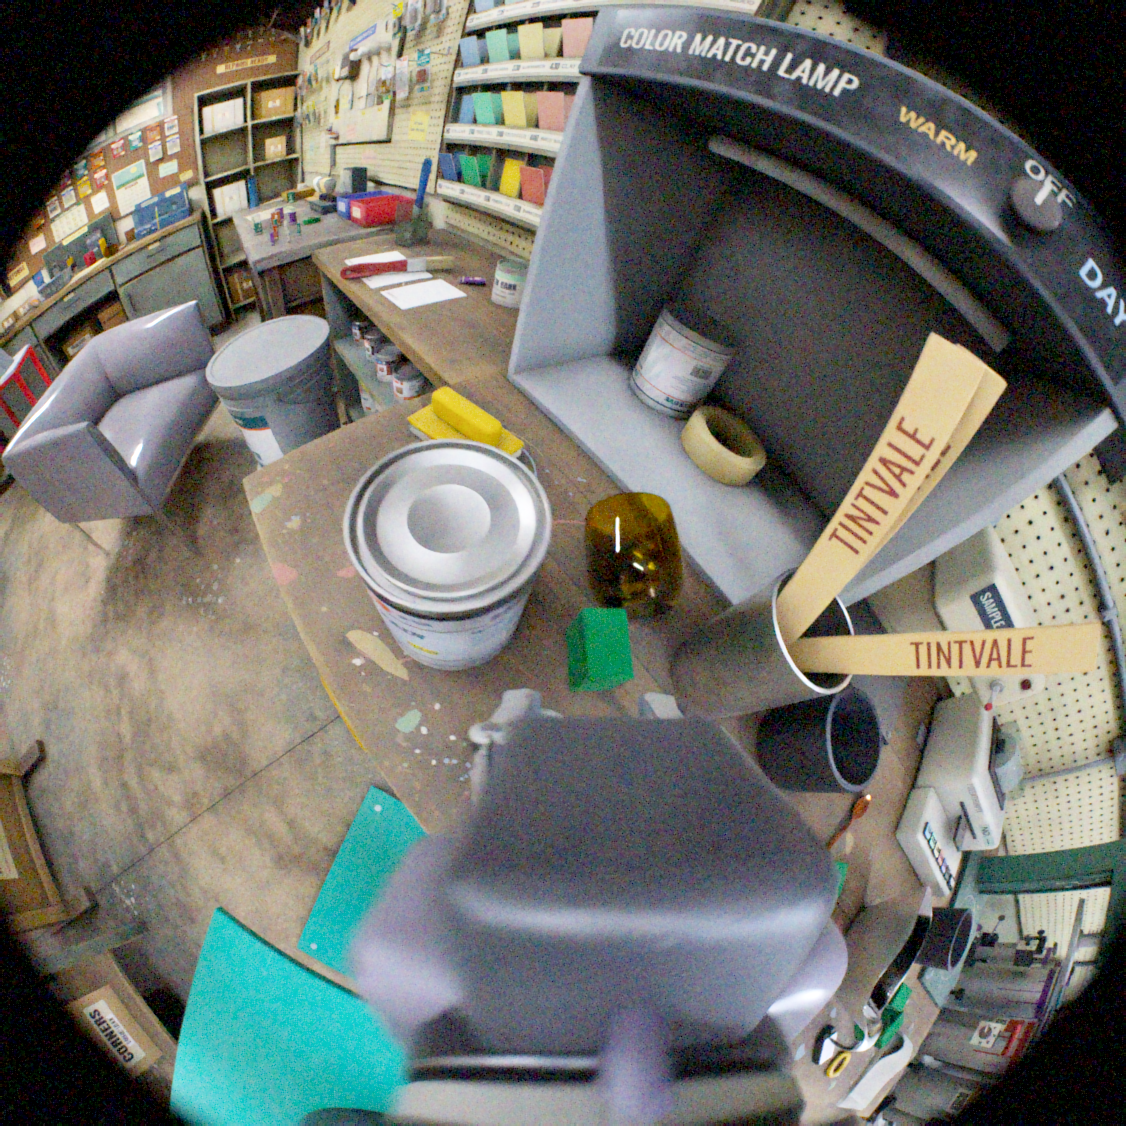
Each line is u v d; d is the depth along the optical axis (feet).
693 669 0.909
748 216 0.942
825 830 0.915
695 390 1.346
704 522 1.251
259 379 1.660
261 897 2.092
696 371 1.255
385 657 0.835
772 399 1.437
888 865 0.897
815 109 0.185
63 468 1.278
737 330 1.354
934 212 0.214
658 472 1.296
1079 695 0.615
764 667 0.674
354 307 2.411
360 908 2.378
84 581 2.416
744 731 0.999
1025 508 0.739
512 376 1.344
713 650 0.831
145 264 2.178
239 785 2.520
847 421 1.214
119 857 1.467
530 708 0.384
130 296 2.377
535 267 0.927
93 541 2.367
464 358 1.385
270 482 0.928
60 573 2.218
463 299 1.640
